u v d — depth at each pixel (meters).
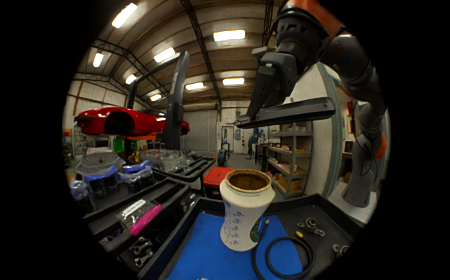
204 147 6.224
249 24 1.381
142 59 2.088
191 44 2.184
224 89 5.122
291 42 0.058
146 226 0.124
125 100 3.513
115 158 0.310
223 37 1.919
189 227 0.206
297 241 0.102
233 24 1.447
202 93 5.511
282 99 0.131
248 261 0.088
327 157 0.693
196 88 4.982
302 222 0.168
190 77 3.937
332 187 0.540
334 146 0.582
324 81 0.582
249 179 0.240
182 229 0.170
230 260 0.097
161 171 0.570
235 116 6.009
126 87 3.322
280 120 0.101
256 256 0.101
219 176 1.485
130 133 1.273
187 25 1.331
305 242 0.084
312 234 0.099
